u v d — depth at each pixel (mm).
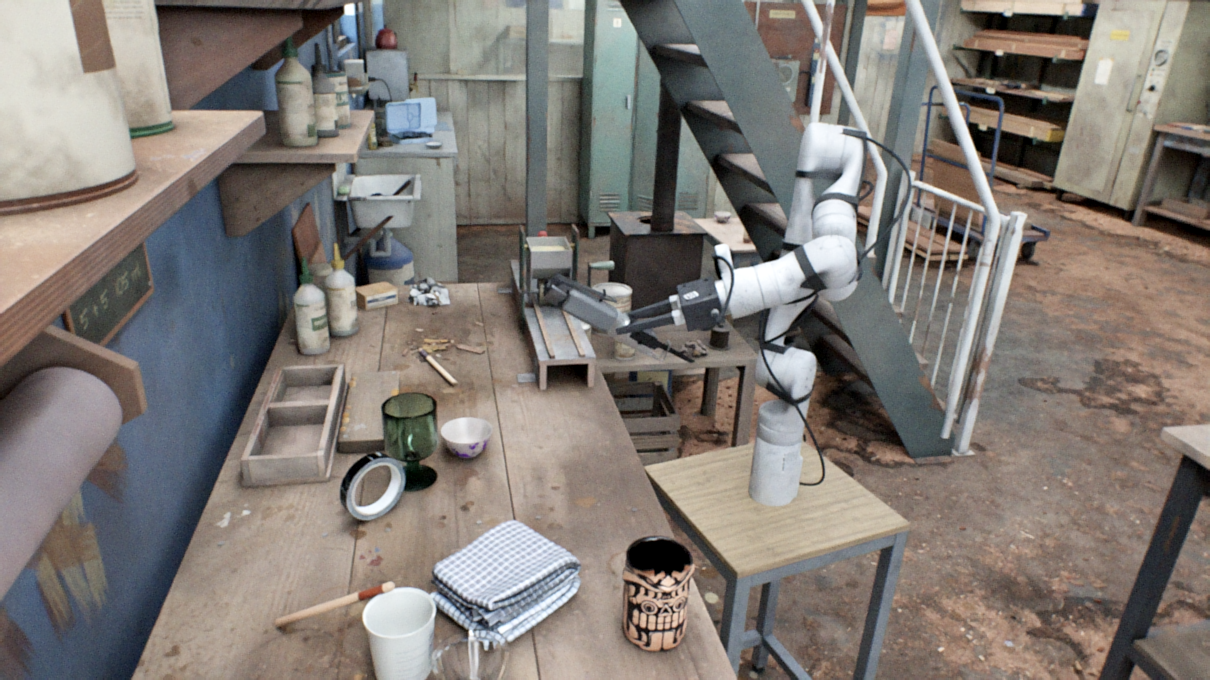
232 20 1331
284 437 1570
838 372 3950
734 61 2470
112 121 463
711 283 1292
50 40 415
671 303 1319
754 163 3220
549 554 1184
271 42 1354
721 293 1262
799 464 1641
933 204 6466
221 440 1638
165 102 658
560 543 1316
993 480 3111
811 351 4199
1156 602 1978
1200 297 5210
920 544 2727
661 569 1148
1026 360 4183
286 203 1733
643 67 5509
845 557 1564
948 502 2963
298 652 1083
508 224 6279
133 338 1199
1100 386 3922
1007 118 8400
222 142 634
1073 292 5217
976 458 3258
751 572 1465
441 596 1158
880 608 1676
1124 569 2639
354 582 1214
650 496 1447
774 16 5967
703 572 2557
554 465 1532
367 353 1970
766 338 1547
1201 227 6225
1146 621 2000
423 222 4499
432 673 1058
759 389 3732
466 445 1504
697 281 1318
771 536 1551
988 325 3058
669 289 3760
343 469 1496
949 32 9275
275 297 2226
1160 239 6485
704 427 3408
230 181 1694
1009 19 8986
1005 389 3857
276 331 2219
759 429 1610
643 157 5724
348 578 1222
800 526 1584
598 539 1328
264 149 1652
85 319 1024
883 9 9005
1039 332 4552
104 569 1065
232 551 1270
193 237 1511
